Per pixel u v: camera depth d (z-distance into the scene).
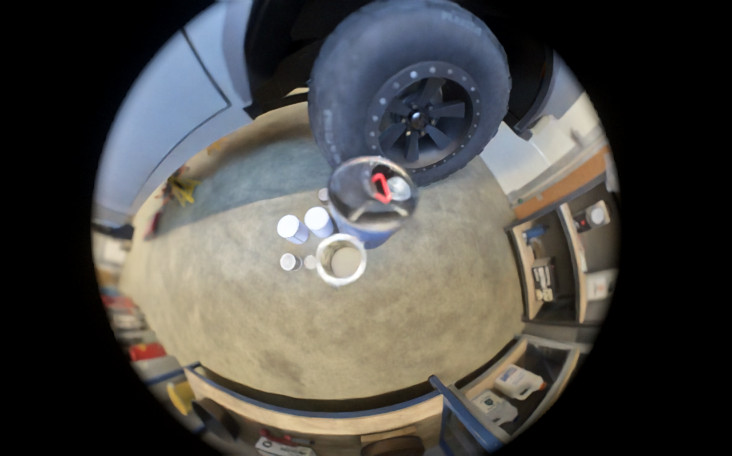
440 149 0.490
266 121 1.176
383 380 0.378
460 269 0.582
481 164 0.931
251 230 0.648
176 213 0.694
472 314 0.484
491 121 0.256
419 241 0.641
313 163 0.829
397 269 0.591
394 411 0.211
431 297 0.537
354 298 0.542
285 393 0.310
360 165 0.422
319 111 0.259
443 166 0.538
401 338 0.468
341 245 0.575
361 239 0.414
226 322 0.436
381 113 0.289
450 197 0.749
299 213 0.689
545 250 0.441
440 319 0.492
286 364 0.394
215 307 0.457
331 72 0.168
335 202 0.364
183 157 0.196
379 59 0.145
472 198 0.758
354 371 0.402
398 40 0.100
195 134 0.162
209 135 0.200
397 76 0.187
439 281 0.565
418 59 0.143
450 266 0.591
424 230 0.663
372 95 0.244
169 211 0.707
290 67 0.308
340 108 0.256
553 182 0.292
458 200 0.744
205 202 0.730
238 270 0.559
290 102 0.537
